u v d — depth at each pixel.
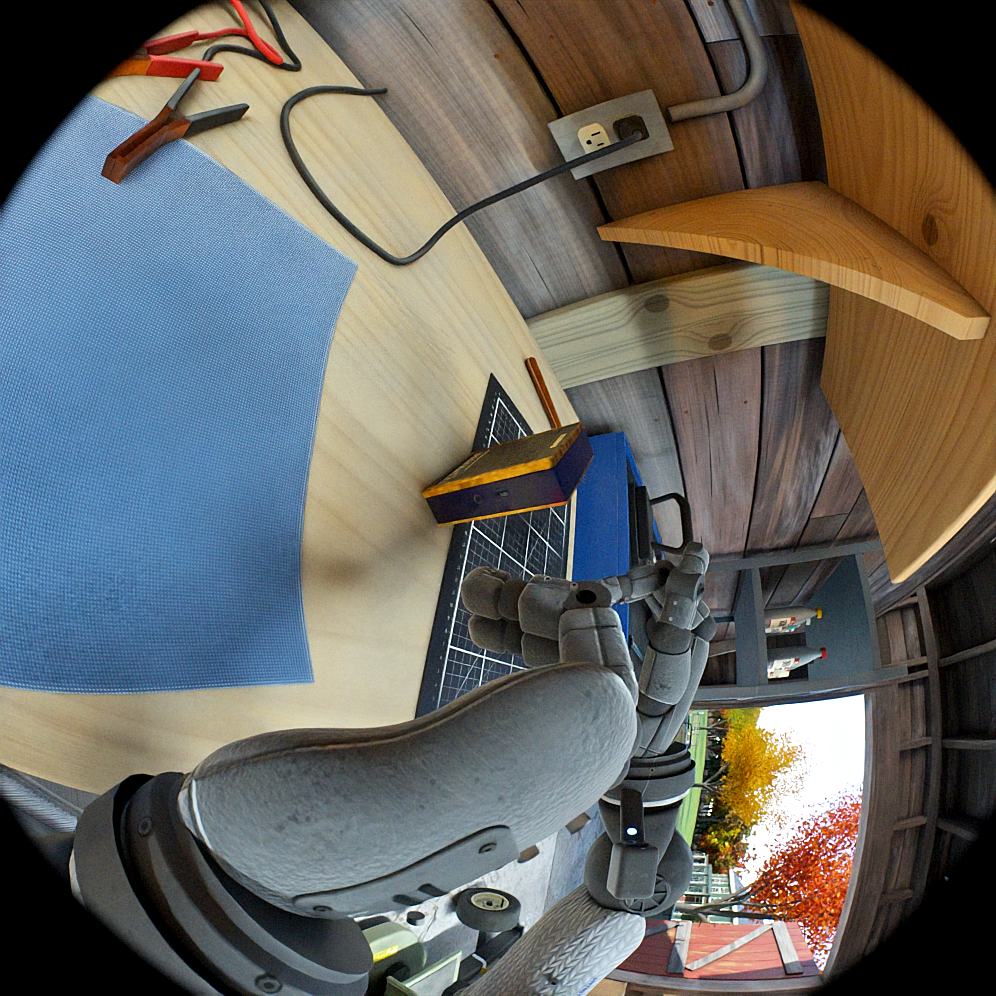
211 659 0.118
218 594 0.128
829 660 1.048
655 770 0.162
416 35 0.181
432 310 0.297
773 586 1.335
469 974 0.780
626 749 0.062
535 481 0.215
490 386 0.366
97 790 0.057
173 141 0.087
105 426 0.090
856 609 0.834
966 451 0.148
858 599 0.823
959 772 0.841
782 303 0.378
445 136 0.295
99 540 0.086
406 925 0.927
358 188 0.220
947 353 0.148
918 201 0.107
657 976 1.152
